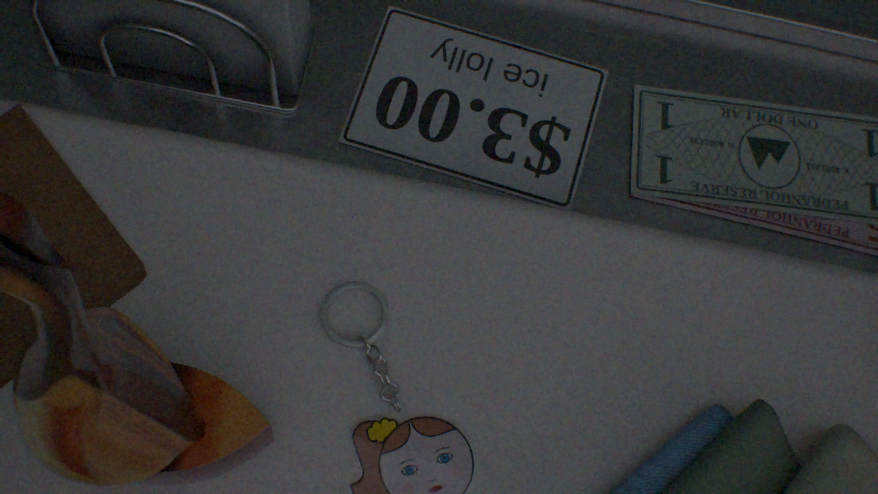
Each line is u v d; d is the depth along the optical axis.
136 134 0.535
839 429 0.484
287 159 0.536
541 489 0.487
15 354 0.490
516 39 0.643
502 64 0.635
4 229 0.241
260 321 0.506
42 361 0.333
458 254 0.523
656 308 0.519
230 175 0.530
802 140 0.629
